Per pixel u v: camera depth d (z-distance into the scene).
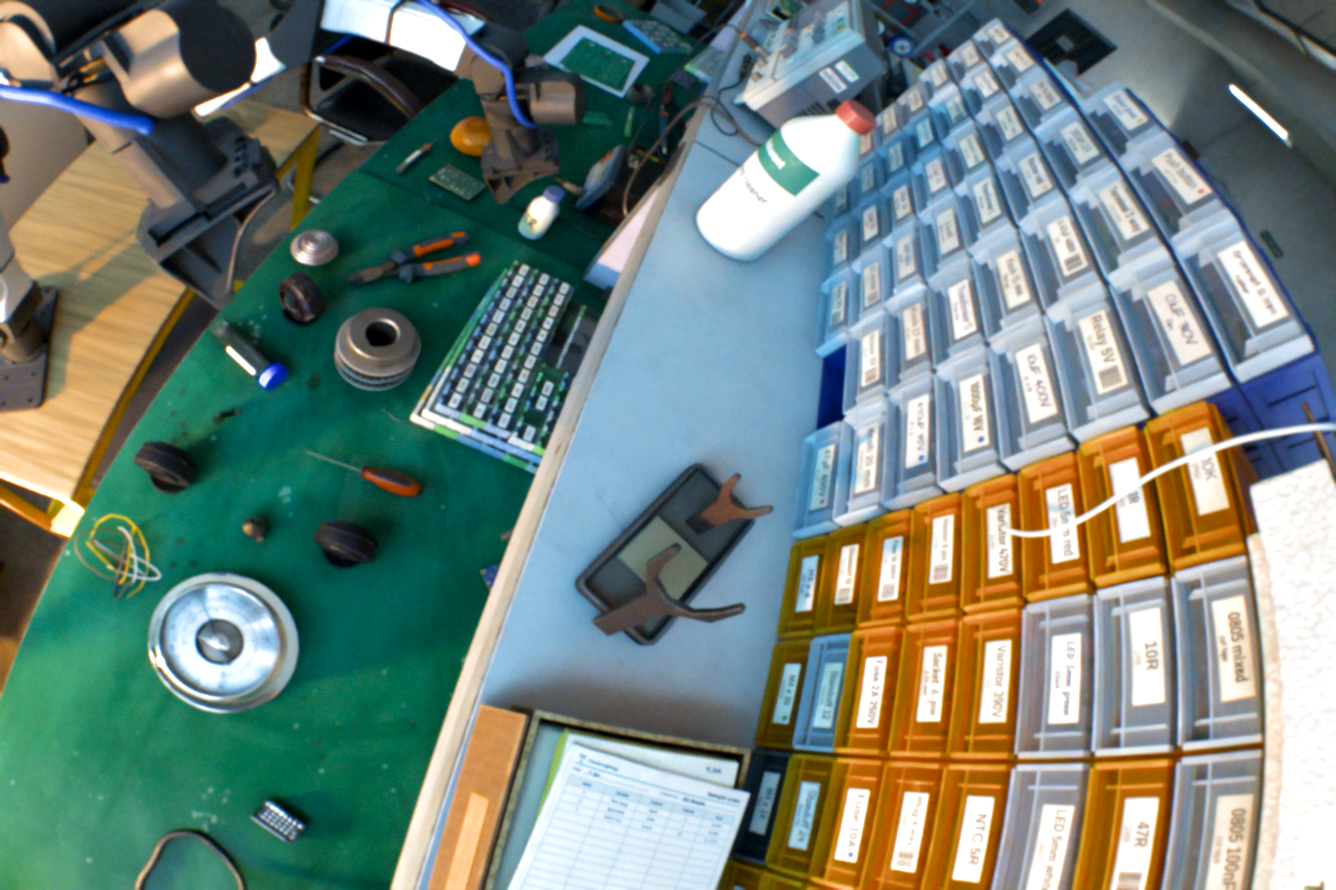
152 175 0.269
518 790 0.296
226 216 0.314
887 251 0.594
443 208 0.878
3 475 0.487
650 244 0.578
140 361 0.620
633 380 0.501
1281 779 0.115
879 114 0.754
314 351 0.701
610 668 0.397
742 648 0.451
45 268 0.574
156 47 0.193
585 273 0.948
